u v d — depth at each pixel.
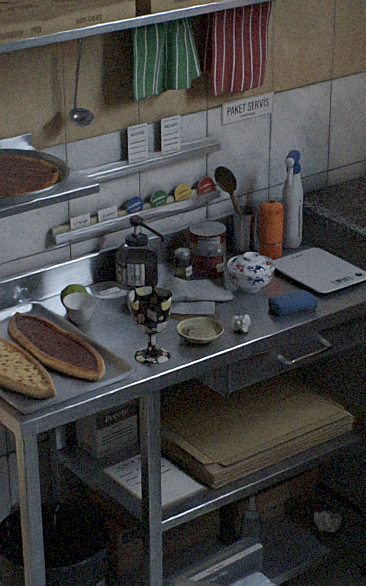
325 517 3.799
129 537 3.621
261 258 3.474
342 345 3.510
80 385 3.069
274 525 3.857
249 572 3.670
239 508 3.783
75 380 3.089
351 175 3.988
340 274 3.539
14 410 2.980
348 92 3.864
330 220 3.728
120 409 3.559
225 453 3.508
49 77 3.267
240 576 3.653
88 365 3.112
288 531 3.832
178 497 3.403
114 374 3.112
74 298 3.348
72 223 3.429
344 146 3.930
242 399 3.745
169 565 3.697
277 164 3.800
